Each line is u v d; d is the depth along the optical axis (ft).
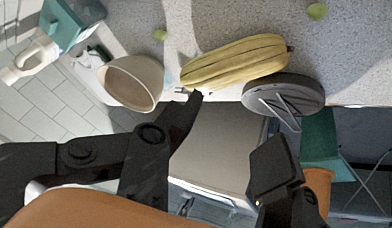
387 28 0.396
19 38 1.267
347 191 4.644
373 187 4.177
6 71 0.984
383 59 0.503
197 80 0.847
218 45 0.890
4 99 1.372
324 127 1.641
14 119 1.495
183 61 1.105
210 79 0.812
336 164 1.208
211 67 0.769
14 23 0.950
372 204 3.790
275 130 2.684
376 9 0.370
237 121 2.678
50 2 0.648
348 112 3.668
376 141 3.864
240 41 0.689
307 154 1.564
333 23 0.519
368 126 3.633
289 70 0.832
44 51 1.182
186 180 2.197
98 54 1.244
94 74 1.577
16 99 1.501
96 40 1.234
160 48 1.076
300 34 0.639
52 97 1.914
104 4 0.876
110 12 0.925
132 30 1.013
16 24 0.974
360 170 4.908
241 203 2.074
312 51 0.678
